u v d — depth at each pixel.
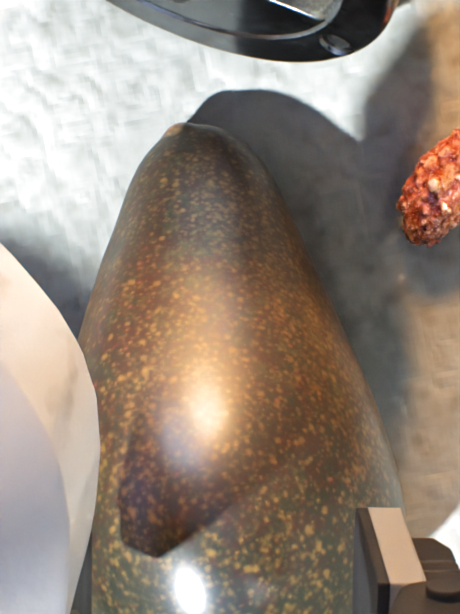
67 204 0.334
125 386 0.276
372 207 0.331
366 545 0.229
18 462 0.055
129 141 0.333
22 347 0.059
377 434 0.288
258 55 0.320
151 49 0.333
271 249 0.296
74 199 0.334
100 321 0.289
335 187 0.332
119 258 0.297
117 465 0.270
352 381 0.288
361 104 0.331
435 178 0.315
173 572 0.264
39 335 0.063
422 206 0.319
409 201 0.320
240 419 0.270
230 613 0.264
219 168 0.305
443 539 0.331
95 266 0.334
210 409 0.271
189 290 0.286
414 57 0.331
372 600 0.220
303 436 0.273
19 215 0.334
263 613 0.265
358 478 0.277
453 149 0.318
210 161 0.306
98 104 0.334
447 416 0.331
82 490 0.062
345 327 0.332
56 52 0.334
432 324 0.331
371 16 0.285
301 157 0.332
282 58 0.317
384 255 0.331
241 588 0.263
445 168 0.316
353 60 0.331
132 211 0.304
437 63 0.331
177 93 0.333
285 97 0.332
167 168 0.306
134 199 0.306
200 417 0.270
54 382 0.061
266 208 0.303
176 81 0.333
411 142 0.331
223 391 0.273
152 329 0.281
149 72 0.333
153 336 0.280
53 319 0.068
